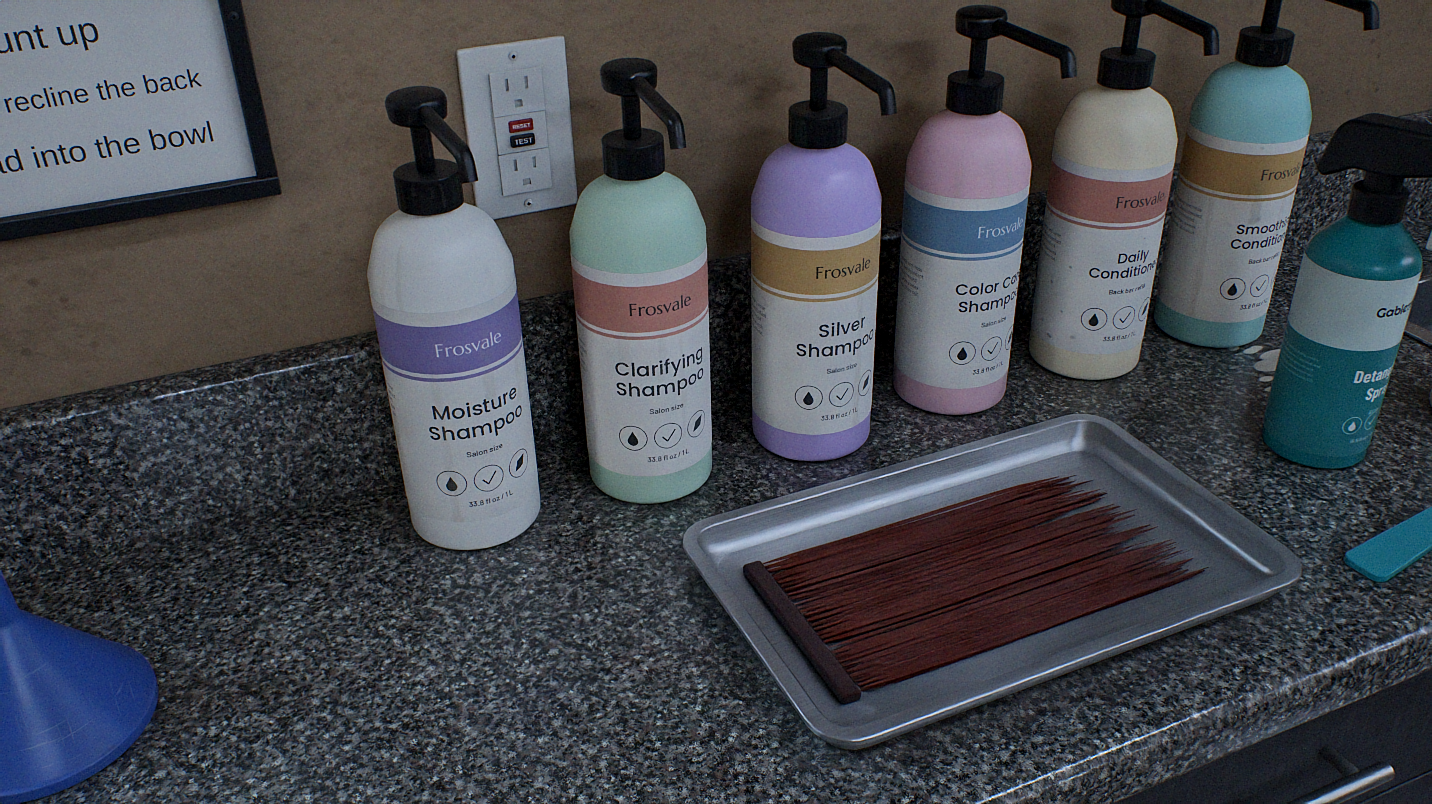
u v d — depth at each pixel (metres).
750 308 0.925
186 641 0.723
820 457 0.860
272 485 0.832
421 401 0.731
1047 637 0.704
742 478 0.851
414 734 0.657
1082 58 0.972
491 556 0.785
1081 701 0.666
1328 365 0.807
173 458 0.795
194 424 0.790
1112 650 0.671
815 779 0.625
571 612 0.737
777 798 0.615
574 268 0.763
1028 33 0.768
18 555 0.782
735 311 0.921
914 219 0.855
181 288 0.769
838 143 0.773
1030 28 0.939
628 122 0.727
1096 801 0.642
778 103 0.880
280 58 0.731
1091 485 0.828
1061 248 0.911
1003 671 0.681
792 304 0.803
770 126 0.887
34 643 0.634
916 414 0.917
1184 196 0.955
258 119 0.728
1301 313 0.812
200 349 0.792
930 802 0.609
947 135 0.821
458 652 0.710
